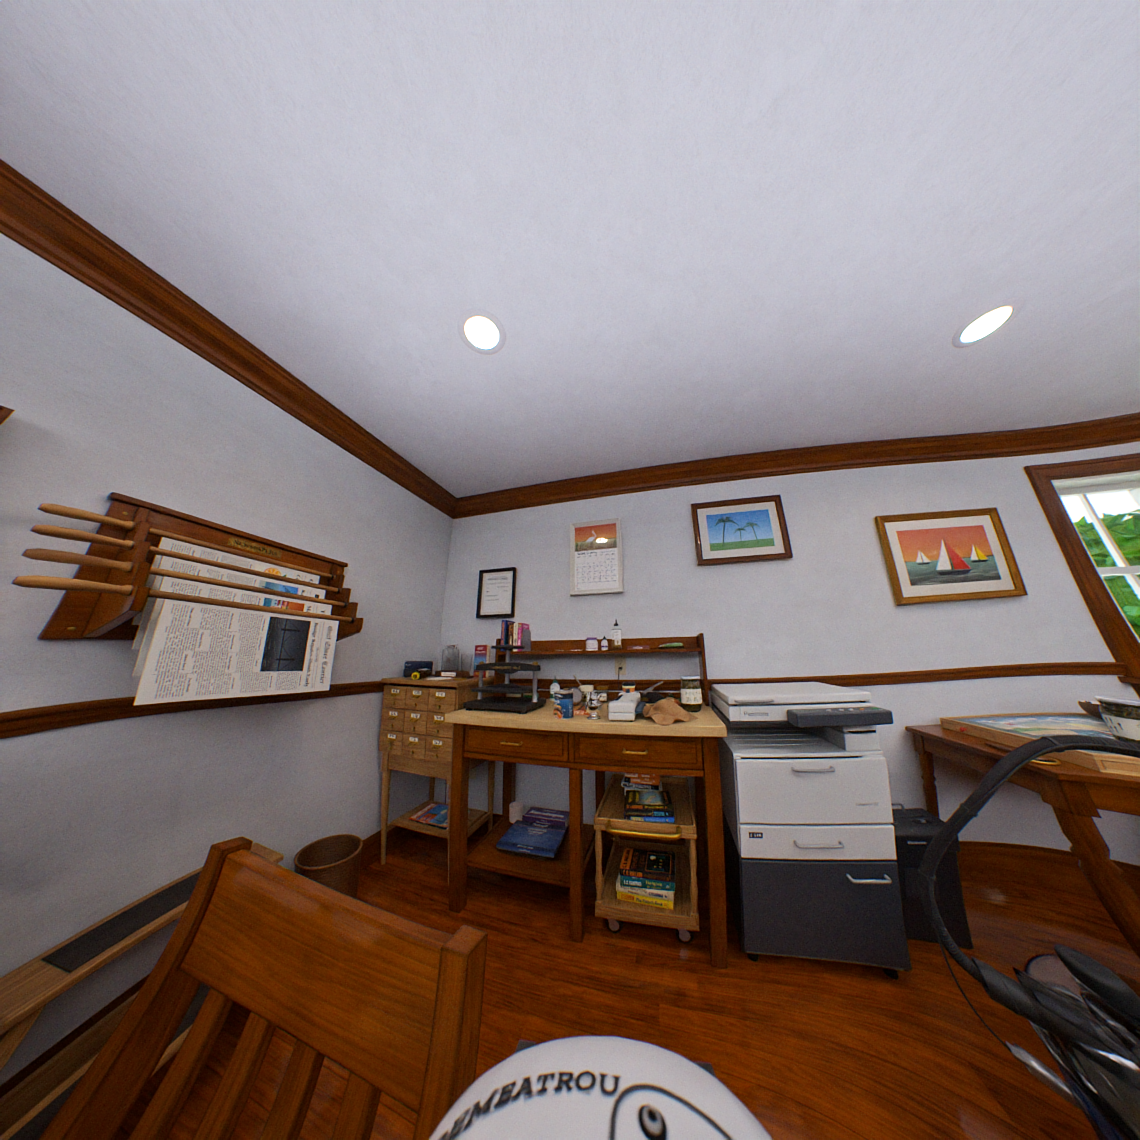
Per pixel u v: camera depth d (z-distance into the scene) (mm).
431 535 2170
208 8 472
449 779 1430
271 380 1118
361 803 1441
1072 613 1261
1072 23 508
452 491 2240
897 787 1313
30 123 585
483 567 2236
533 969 909
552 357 1204
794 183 647
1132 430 1347
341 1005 218
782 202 687
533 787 1769
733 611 1731
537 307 1001
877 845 882
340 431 1459
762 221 734
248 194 632
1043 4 491
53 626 630
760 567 1750
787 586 1686
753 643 1663
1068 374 1108
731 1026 714
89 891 663
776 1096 593
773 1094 595
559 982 864
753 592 1727
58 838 634
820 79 510
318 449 1378
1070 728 947
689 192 683
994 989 561
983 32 496
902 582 1509
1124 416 1322
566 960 947
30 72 544
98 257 706
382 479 1765
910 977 794
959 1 475
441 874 1388
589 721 1217
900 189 641
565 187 677
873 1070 628
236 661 854
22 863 607
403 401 1386
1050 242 733
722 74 504
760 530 1777
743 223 743
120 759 708
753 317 1021
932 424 1473
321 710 1317
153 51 505
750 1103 584
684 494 1978
